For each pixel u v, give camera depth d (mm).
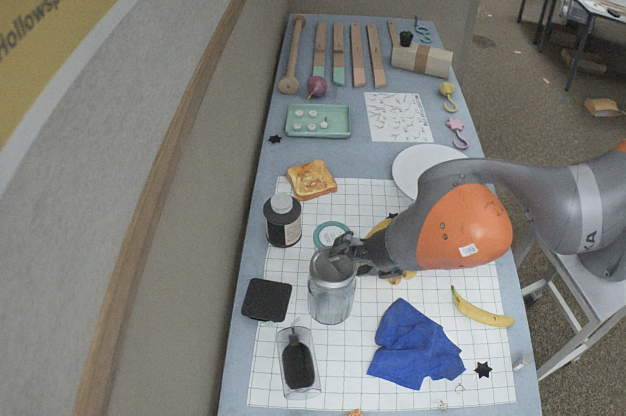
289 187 1223
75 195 358
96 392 368
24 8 247
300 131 1380
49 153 312
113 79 415
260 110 1427
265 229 1129
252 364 887
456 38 2198
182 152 647
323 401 831
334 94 1520
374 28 1849
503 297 976
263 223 1142
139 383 494
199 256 781
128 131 465
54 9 286
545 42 3473
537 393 805
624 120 2708
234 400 833
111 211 433
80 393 345
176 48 596
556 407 1423
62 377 322
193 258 743
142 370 507
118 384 435
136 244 484
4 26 229
